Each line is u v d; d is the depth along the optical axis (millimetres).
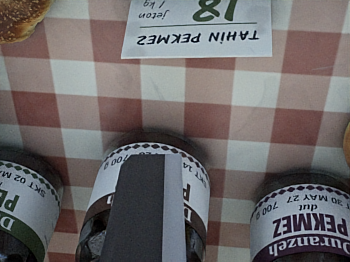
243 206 473
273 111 405
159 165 100
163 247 73
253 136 422
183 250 73
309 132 414
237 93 398
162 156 104
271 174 446
